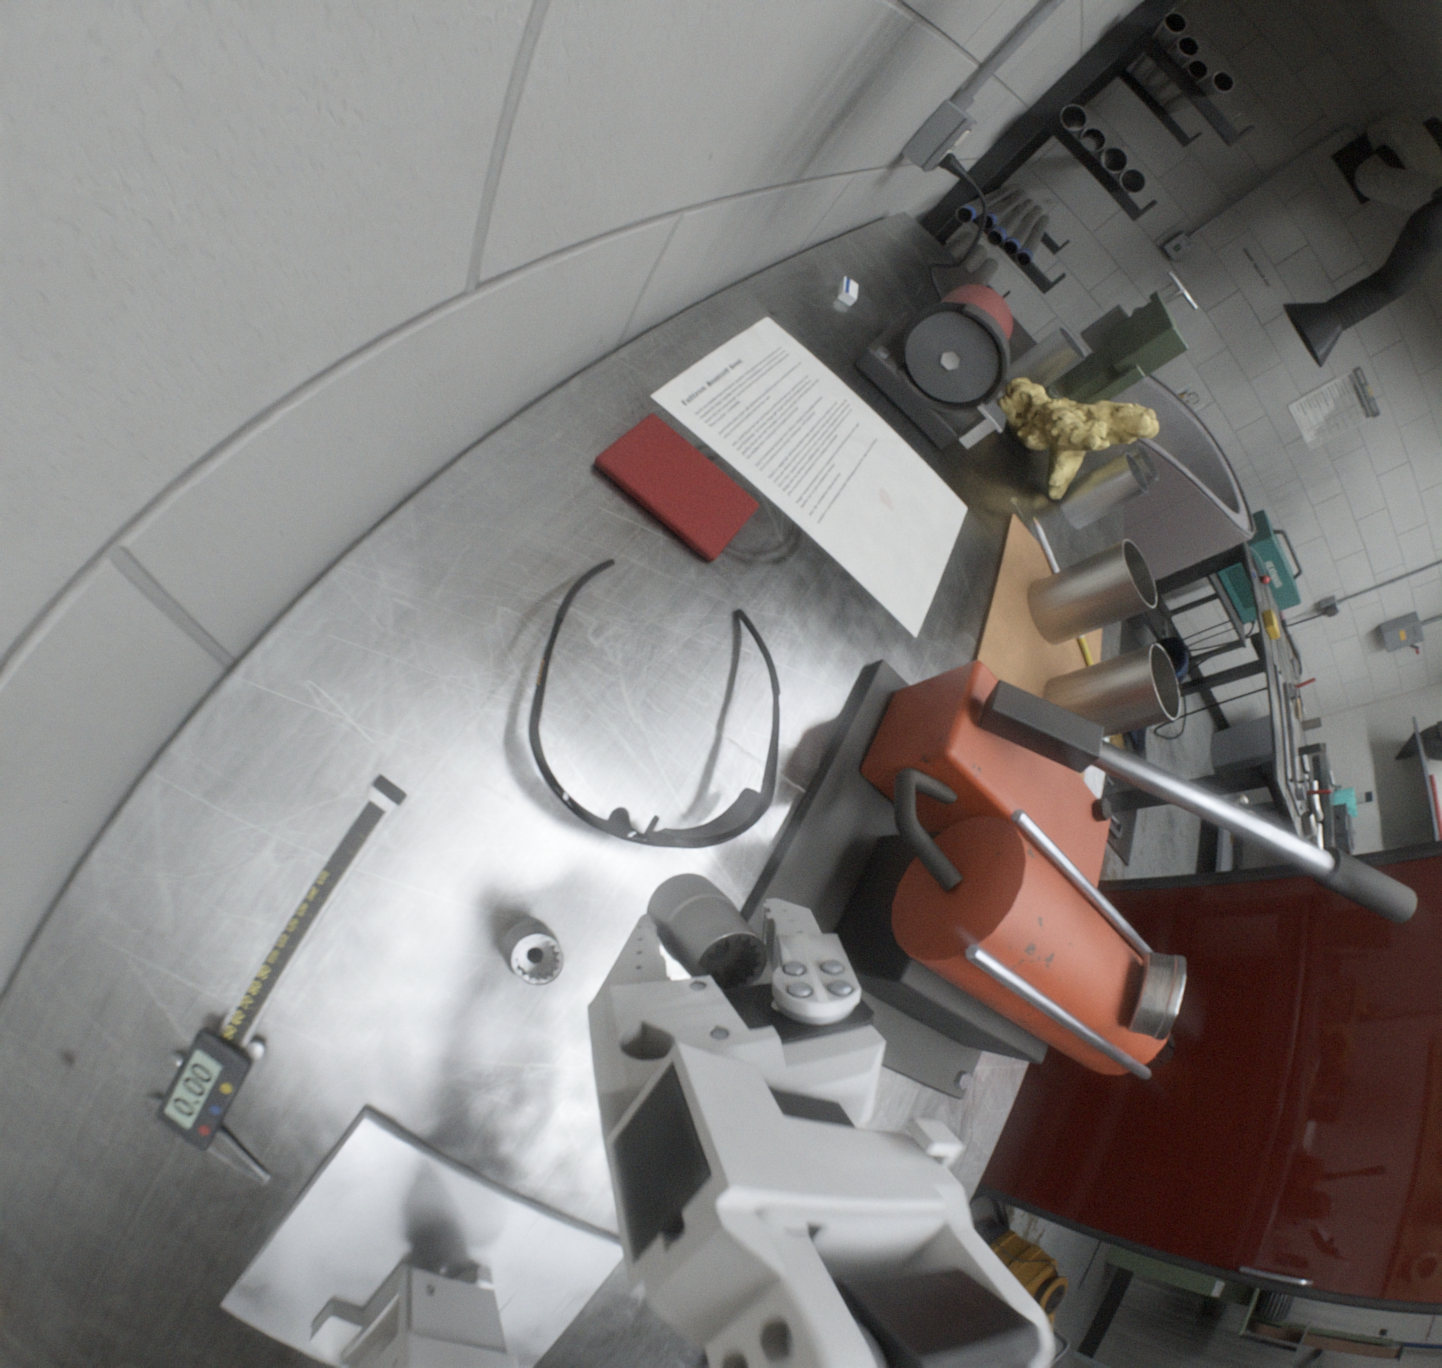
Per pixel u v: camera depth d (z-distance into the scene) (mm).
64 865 170
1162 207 1477
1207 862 2667
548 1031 260
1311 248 1180
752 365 476
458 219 178
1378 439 1477
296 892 222
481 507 324
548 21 113
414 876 254
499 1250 195
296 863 226
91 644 142
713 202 349
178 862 194
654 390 414
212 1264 123
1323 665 2408
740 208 394
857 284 603
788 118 301
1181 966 232
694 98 214
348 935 229
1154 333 662
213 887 201
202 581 194
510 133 155
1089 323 2066
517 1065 246
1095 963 238
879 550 477
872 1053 109
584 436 373
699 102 220
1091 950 238
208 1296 112
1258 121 957
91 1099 127
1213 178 1252
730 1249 52
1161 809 2441
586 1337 196
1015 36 374
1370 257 1017
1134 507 1272
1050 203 1742
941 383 525
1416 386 1192
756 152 320
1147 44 596
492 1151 223
